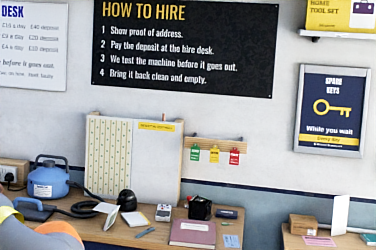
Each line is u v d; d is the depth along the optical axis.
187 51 2.903
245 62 2.844
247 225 2.943
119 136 2.911
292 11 2.769
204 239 2.443
